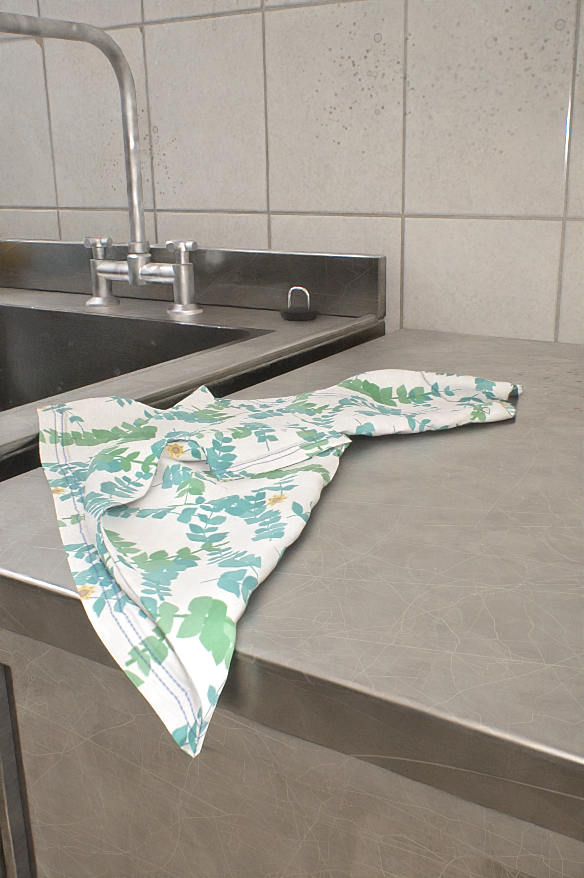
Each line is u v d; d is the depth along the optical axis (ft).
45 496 1.985
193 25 4.003
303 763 1.397
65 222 4.728
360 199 3.793
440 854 1.332
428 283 3.728
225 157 4.095
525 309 3.539
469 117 3.459
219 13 3.918
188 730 1.363
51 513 1.890
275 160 3.961
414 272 3.749
